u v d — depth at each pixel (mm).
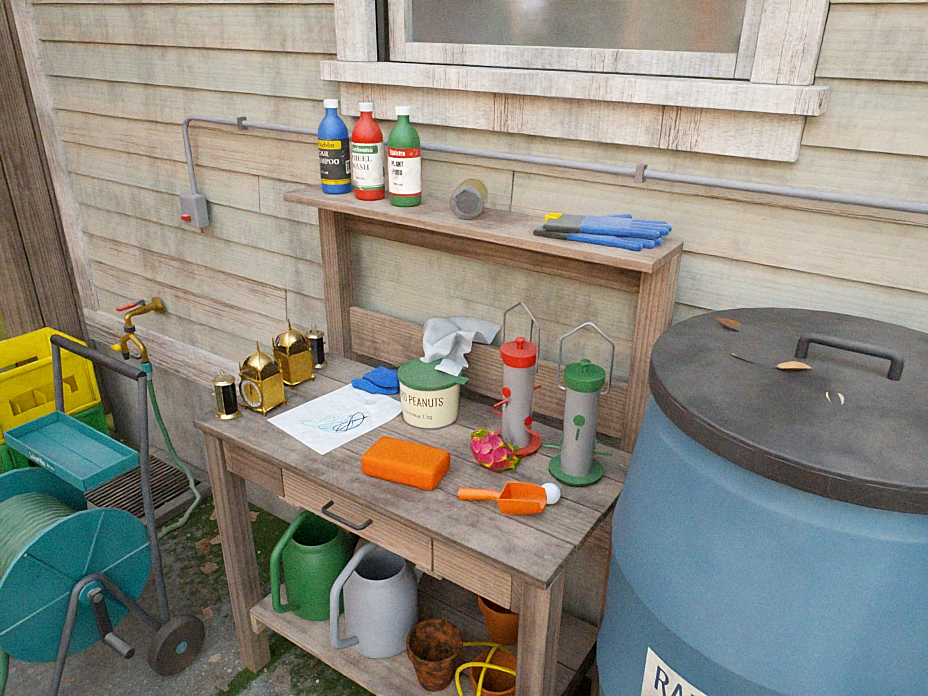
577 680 1794
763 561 878
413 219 1553
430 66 1599
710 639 947
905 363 1018
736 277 1427
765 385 955
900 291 1275
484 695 1583
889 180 1222
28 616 1696
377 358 1992
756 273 1404
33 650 1733
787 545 856
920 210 1177
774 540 864
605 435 1740
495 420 1706
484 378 1797
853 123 1220
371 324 1958
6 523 1816
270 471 1636
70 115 2562
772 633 892
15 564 1641
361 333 1993
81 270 2861
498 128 1579
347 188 1752
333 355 2024
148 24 2149
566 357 1718
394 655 1799
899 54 1151
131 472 2849
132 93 2314
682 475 958
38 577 1697
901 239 1244
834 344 993
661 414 1022
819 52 1219
